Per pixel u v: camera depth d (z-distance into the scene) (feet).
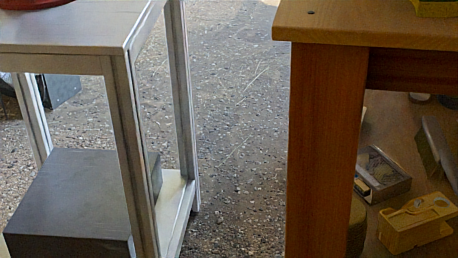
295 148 2.471
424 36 2.009
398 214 3.451
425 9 2.098
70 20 3.129
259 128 6.494
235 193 5.618
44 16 3.182
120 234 4.059
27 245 4.157
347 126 2.358
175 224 4.645
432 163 3.978
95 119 6.734
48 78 6.690
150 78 7.470
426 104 4.748
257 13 9.022
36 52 2.937
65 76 6.929
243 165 5.966
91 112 6.856
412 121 4.556
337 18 2.129
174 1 4.146
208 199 5.558
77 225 4.145
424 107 4.713
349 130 2.367
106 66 2.937
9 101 7.113
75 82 7.110
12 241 4.151
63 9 3.253
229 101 6.969
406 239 3.392
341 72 2.223
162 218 4.654
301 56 2.216
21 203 4.353
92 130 6.555
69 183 4.527
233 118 6.672
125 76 2.959
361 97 2.269
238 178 5.800
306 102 2.329
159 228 4.563
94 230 4.099
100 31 3.006
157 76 7.507
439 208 3.470
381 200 3.786
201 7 9.274
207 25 8.714
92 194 4.413
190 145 4.882
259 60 7.775
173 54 4.396
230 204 5.493
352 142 2.398
